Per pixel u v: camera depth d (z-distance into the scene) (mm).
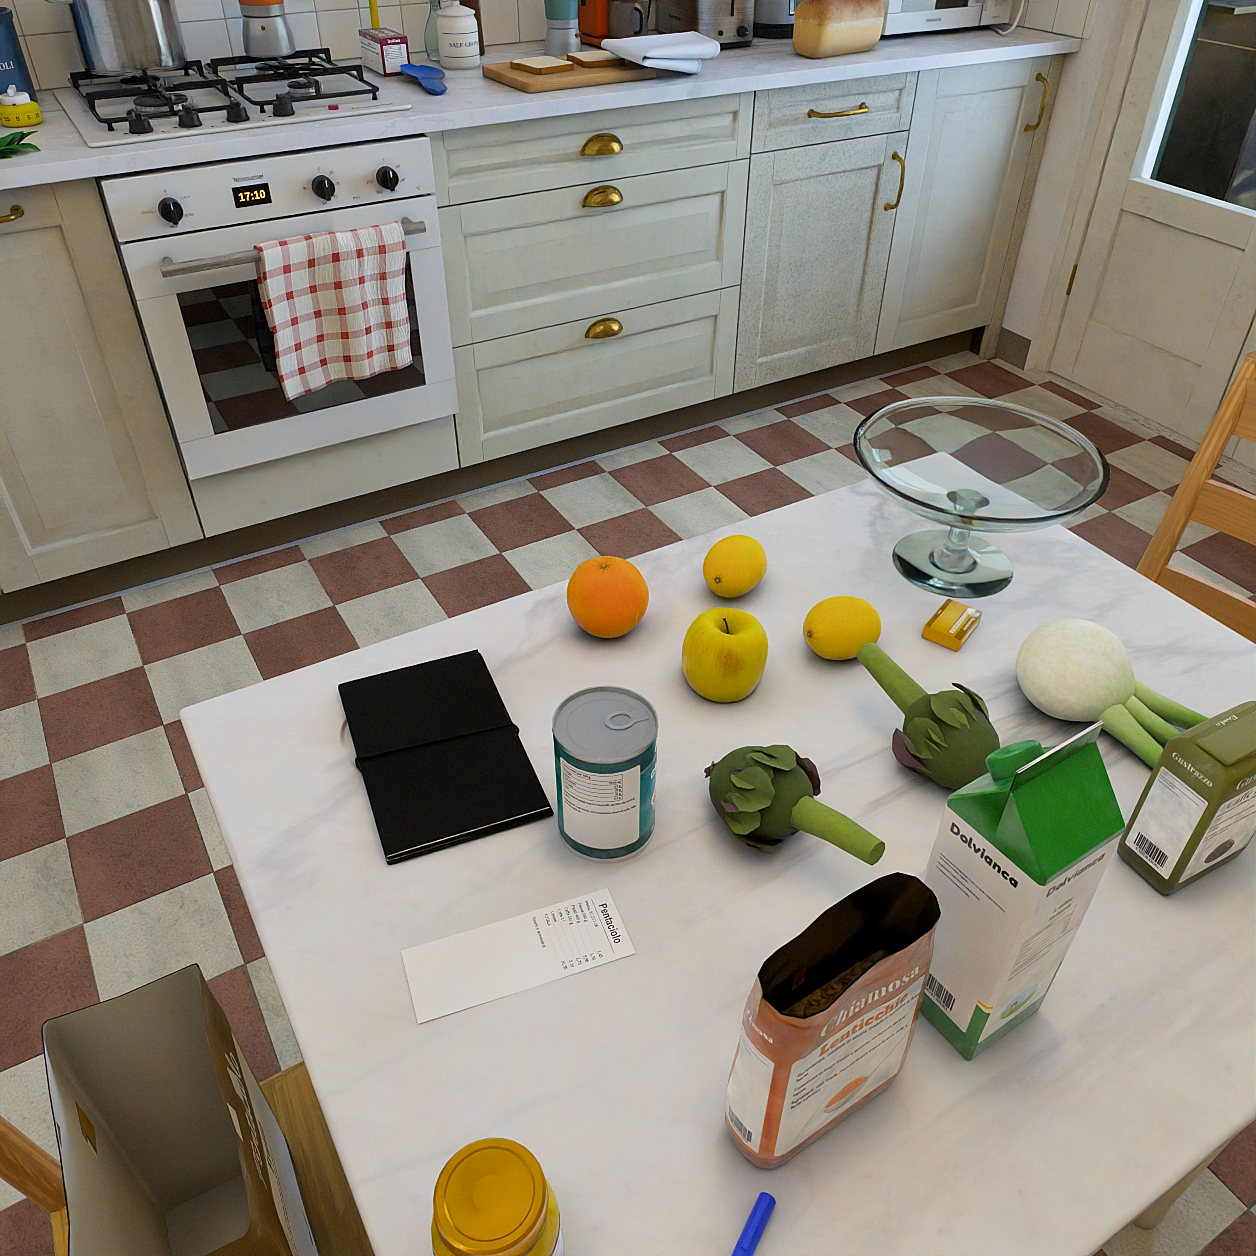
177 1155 810
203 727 867
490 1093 623
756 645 867
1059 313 3075
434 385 2260
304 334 1981
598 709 734
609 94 2104
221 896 1644
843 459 2757
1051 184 2907
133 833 1741
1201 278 2689
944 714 787
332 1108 615
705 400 2748
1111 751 853
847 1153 597
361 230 1938
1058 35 2716
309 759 839
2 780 1832
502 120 2020
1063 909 570
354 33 2345
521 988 678
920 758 800
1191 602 1299
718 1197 577
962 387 3105
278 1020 1476
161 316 1890
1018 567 1059
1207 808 678
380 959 695
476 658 925
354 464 2311
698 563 1060
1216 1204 1288
